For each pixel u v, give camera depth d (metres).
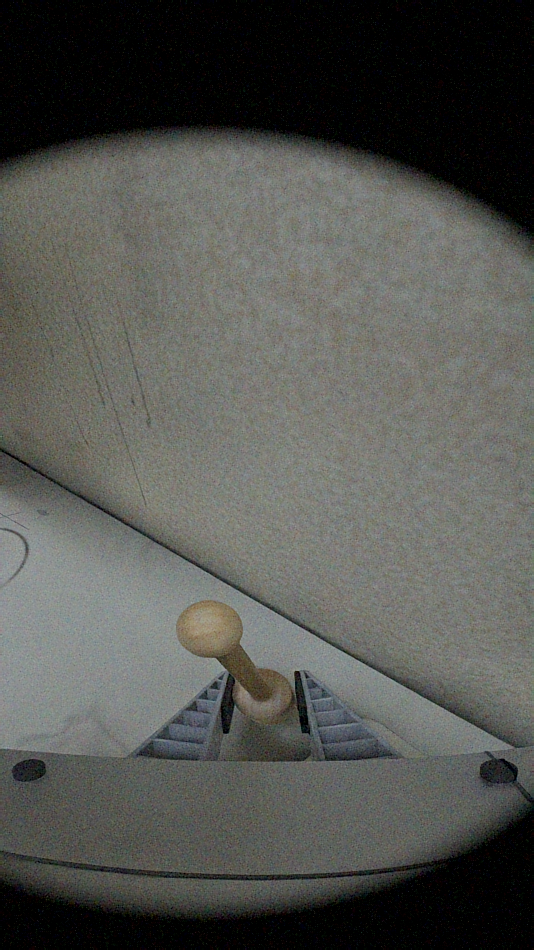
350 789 0.060
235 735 0.174
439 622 0.144
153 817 0.056
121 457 0.236
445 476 0.107
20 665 0.213
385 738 0.150
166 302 0.133
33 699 0.196
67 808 0.059
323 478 0.138
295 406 0.126
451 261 0.072
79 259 0.146
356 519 0.140
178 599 0.238
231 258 0.105
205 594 0.239
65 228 0.139
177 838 0.051
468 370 0.085
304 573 0.185
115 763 0.073
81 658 0.213
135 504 0.269
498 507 0.101
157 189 0.103
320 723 0.115
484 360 0.081
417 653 0.165
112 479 0.267
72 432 0.262
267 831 0.052
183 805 0.059
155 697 0.192
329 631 0.204
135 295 0.140
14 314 0.210
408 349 0.091
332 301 0.096
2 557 0.283
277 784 0.063
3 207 0.152
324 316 0.100
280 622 0.219
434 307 0.081
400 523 0.128
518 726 0.148
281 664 0.199
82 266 0.148
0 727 0.185
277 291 0.104
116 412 0.205
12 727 0.185
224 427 0.156
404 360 0.094
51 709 0.191
